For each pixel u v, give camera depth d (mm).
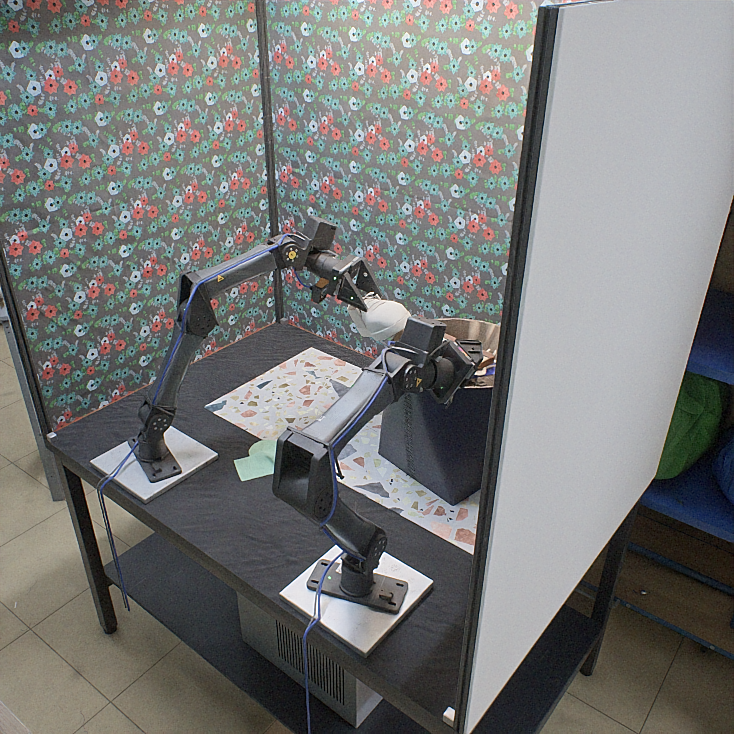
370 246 1989
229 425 1862
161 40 1700
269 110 2014
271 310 2325
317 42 1824
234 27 1850
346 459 1744
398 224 1895
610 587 1875
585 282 869
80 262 1728
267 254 1608
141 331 1941
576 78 663
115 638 2162
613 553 1823
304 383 2037
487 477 881
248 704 1982
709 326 1828
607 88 727
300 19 1829
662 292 1178
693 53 900
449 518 1570
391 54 1702
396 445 1668
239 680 1786
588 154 745
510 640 1157
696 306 1429
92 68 1591
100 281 1789
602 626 1940
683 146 999
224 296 2140
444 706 1189
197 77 1812
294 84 1928
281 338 2267
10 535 2527
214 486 1656
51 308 1708
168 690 2016
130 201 1780
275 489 1120
